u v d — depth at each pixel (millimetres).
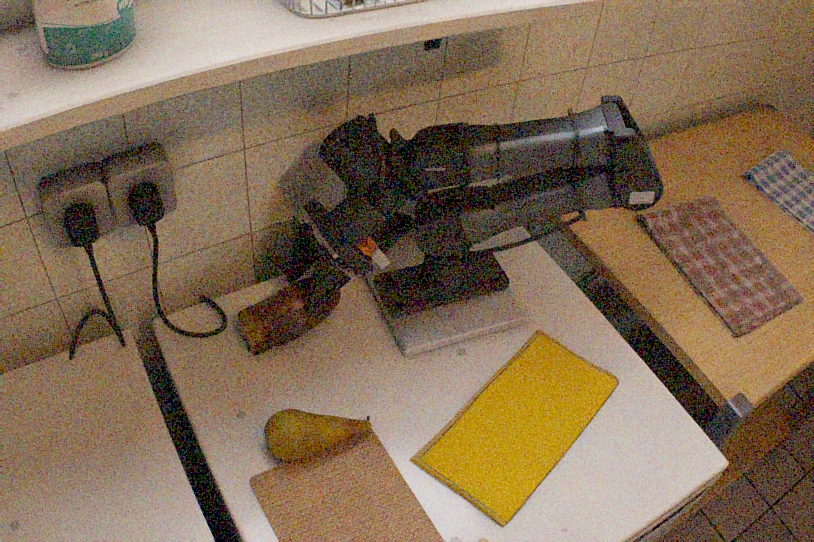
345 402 875
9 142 500
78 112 521
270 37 603
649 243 1121
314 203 890
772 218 1209
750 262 1107
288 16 635
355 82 910
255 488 775
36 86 531
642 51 1175
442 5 678
